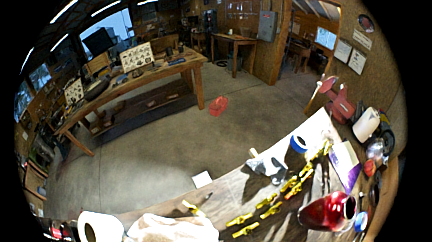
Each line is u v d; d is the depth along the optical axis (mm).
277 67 1987
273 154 376
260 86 2301
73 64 2925
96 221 146
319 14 1707
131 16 3798
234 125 1653
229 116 1769
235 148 1422
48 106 1420
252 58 2349
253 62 2402
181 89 1938
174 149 1452
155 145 1499
